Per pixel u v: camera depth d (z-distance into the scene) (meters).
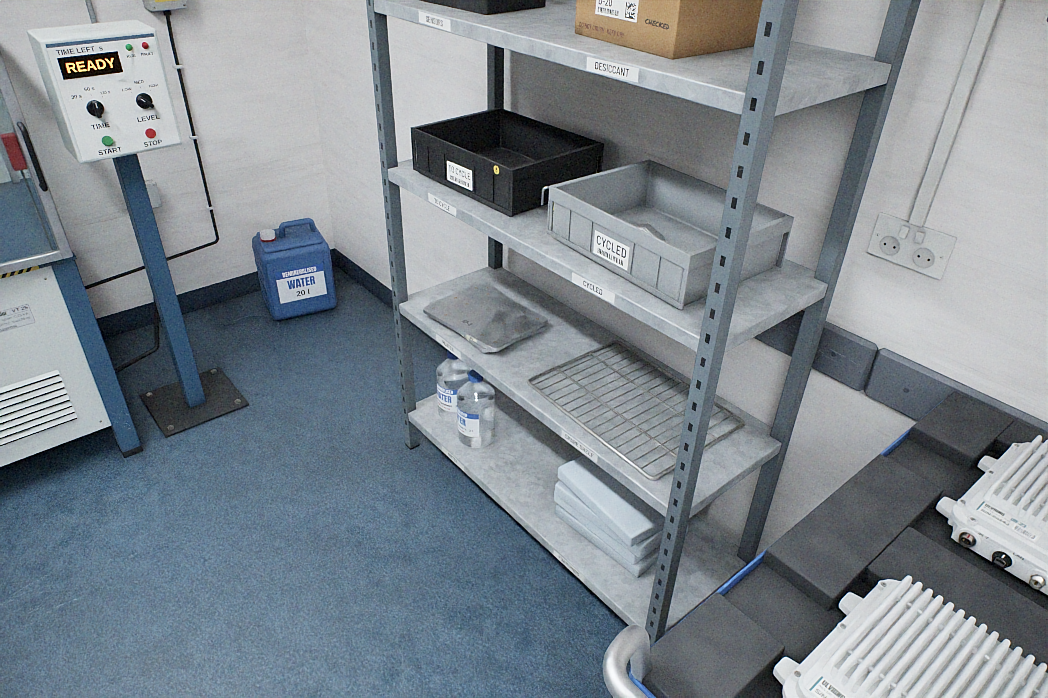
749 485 1.915
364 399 2.717
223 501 2.274
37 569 2.045
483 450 2.257
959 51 1.200
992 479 1.085
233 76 2.897
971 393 1.359
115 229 2.865
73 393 2.228
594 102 1.877
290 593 1.994
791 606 0.969
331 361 2.919
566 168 1.741
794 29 1.403
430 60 2.381
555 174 1.724
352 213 3.255
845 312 1.525
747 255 1.404
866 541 1.029
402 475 2.384
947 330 1.372
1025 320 1.262
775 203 1.566
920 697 0.785
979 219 1.264
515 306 2.102
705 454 1.640
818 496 1.749
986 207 1.249
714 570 1.888
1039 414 1.297
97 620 1.912
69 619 1.913
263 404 2.681
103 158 2.008
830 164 1.440
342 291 3.393
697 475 1.441
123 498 2.276
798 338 1.543
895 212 1.372
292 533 2.171
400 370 2.326
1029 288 1.240
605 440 1.659
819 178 1.468
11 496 2.275
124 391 2.730
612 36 1.306
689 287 1.334
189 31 2.725
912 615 0.862
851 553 1.011
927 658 0.812
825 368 1.584
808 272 1.486
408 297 2.205
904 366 1.441
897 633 0.844
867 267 1.453
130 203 2.199
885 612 0.874
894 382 1.469
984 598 0.952
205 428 2.562
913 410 1.458
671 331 1.318
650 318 1.350
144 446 2.478
